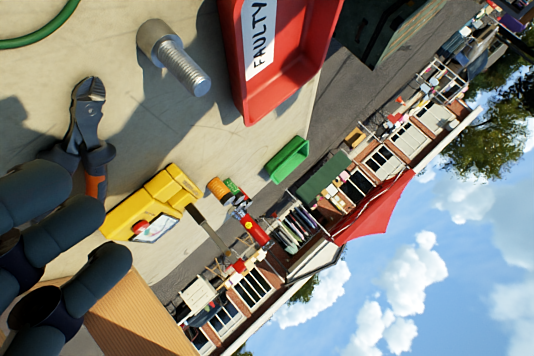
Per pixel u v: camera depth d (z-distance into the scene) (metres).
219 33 0.274
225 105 0.390
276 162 0.800
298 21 0.354
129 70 0.232
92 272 0.089
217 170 0.565
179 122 0.341
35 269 0.079
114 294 0.602
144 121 0.294
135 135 0.301
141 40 0.211
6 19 0.151
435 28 5.489
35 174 0.069
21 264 0.075
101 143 0.256
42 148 0.229
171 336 0.579
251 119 0.402
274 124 0.602
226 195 0.573
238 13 0.215
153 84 0.263
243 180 0.775
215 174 0.575
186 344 0.574
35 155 0.230
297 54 0.422
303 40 0.399
